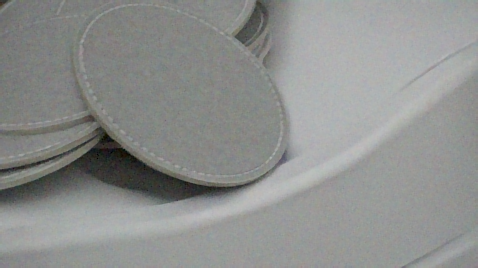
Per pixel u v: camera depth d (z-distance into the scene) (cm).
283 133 53.9
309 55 59.9
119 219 49.1
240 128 52.7
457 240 56.7
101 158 55.8
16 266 47.0
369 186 52.9
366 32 59.4
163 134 50.1
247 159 51.7
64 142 49.6
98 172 54.4
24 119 50.9
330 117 55.4
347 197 52.4
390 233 54.3
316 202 51.7
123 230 48.3
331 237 52.7
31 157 49.1
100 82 50.3
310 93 57.4
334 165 51.8
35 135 50.4
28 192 51.2
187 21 55.6
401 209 54.2
